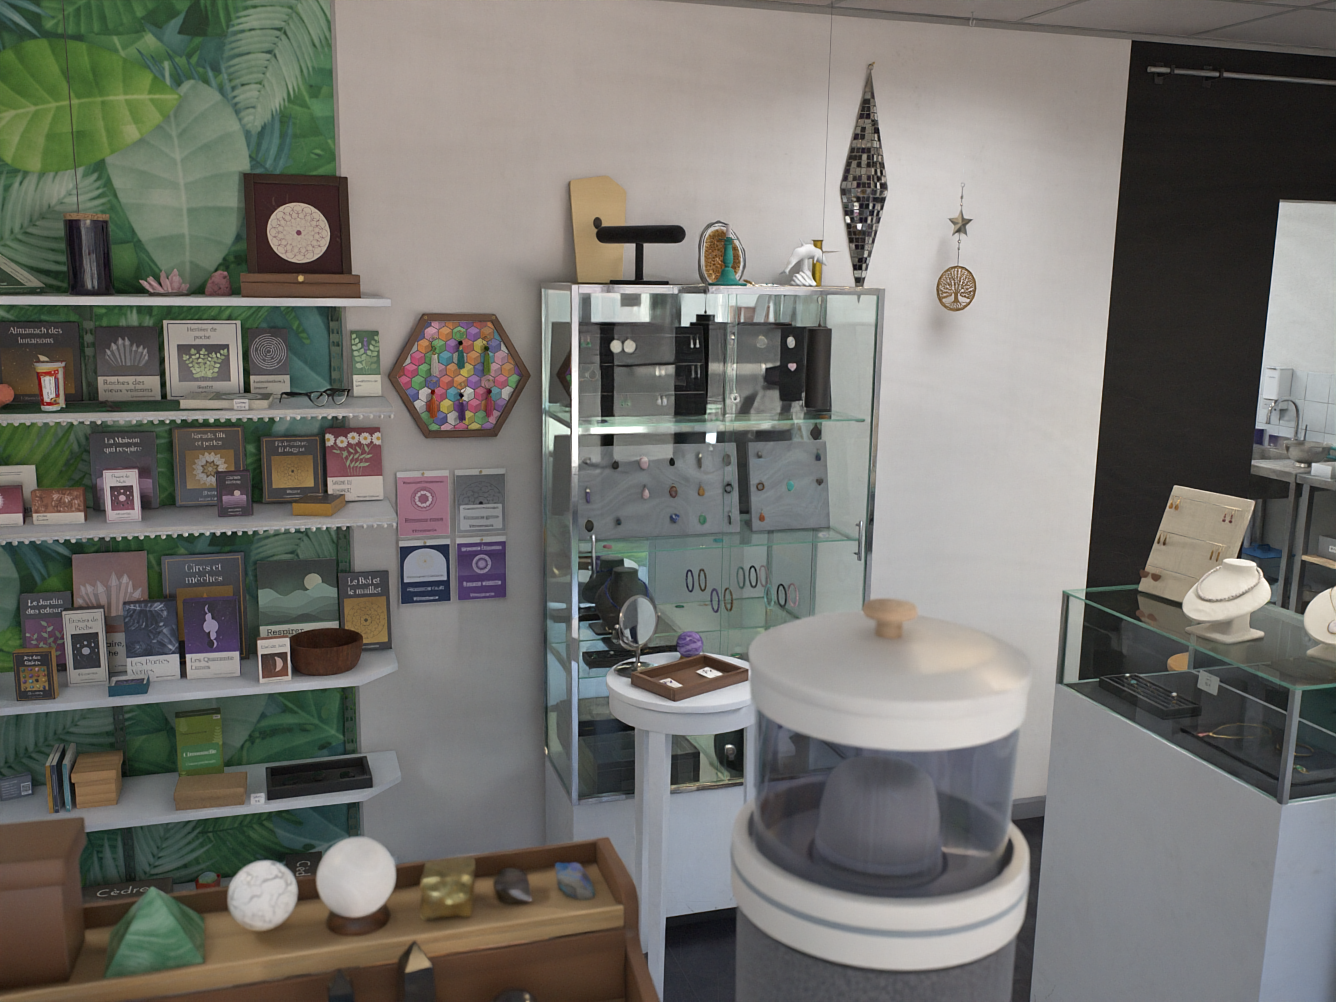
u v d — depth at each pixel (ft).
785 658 2.988
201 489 10.182
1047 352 12.527
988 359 12.337
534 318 10.886
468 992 3.502
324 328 10.369
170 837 10.789
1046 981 9.506
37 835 3.288
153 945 3.323
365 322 10.459
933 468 12.384
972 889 2.916
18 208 9.521
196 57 9.693
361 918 3.498
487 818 11.652
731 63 10.984
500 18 10.322
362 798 10.261
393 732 11.216
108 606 10.085
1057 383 12.632
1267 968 7.355
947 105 11.684
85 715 10.381
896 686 2.810
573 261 10.894
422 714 11.266
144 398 9.904
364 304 9.515
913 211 11.786
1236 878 7.516
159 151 9.740
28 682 9.414
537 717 11.610
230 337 10.076
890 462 12.224
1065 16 11.404
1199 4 10.815
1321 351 20.687
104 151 9.624
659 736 9.309
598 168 10.805
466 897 3.578
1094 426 12.866
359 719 11.093
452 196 10.478
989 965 2.972
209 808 9.951
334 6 9.917
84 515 9.494
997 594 12.900
